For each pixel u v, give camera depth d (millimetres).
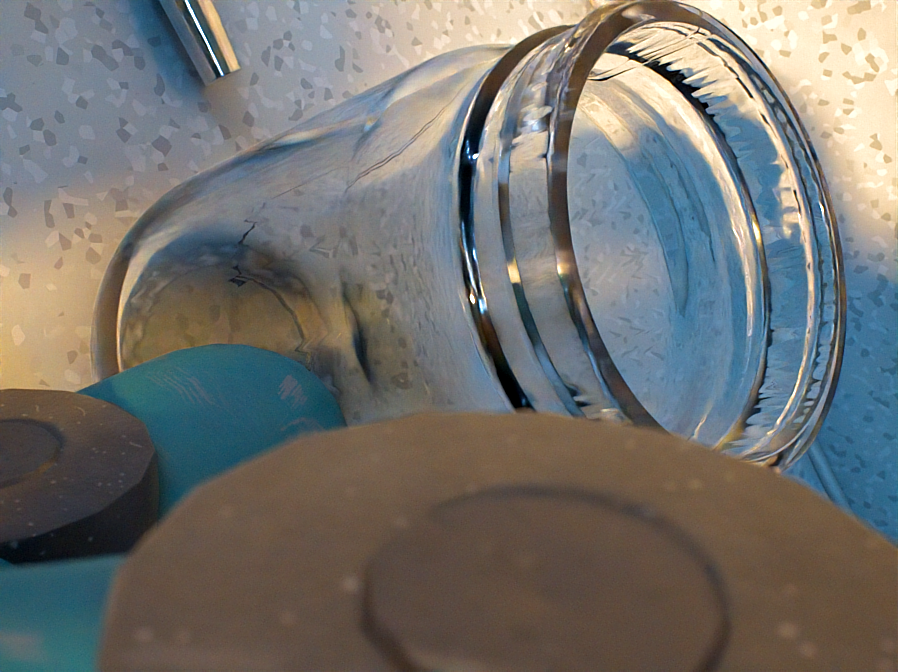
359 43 291
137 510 112
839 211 348
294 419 135
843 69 325
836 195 346
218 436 127
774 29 331
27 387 221
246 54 268
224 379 134
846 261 355
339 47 287
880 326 360
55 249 229
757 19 332
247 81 267
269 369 139
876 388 373
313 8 283
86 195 236
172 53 254
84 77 239
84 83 239
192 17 247
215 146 258
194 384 132
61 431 119
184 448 124
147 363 140
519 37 332
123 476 112
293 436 134
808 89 334
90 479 111
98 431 120
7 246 223
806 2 321
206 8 248
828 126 336
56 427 120
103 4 245
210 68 249
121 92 245
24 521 104
